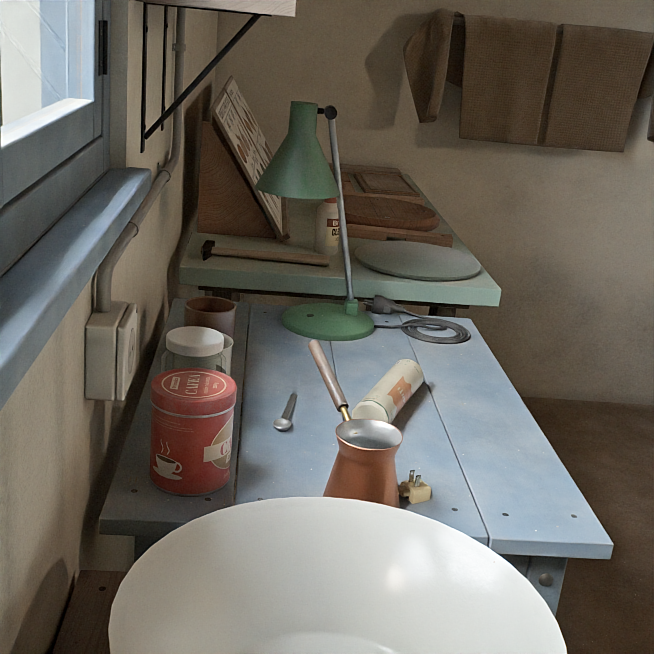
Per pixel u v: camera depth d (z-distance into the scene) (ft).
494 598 2.661
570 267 10.344
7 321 1.896
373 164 9.798
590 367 10.798
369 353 4.921
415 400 4.370
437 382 4.617
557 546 3.285
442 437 4.008
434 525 2.879
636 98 9.335
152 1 3.570
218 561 2.768
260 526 2.867
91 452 3.294
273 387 4.356
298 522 2.914
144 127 4.041
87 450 3.207
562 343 10.668
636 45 9.169
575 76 9.224
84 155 3.117
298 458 3.690
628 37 9.150
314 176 4.831
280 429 3.875
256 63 9.361
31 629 2.510
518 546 3.275
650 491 8.884
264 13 3.612
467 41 9.022
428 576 2.832
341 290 5.722
